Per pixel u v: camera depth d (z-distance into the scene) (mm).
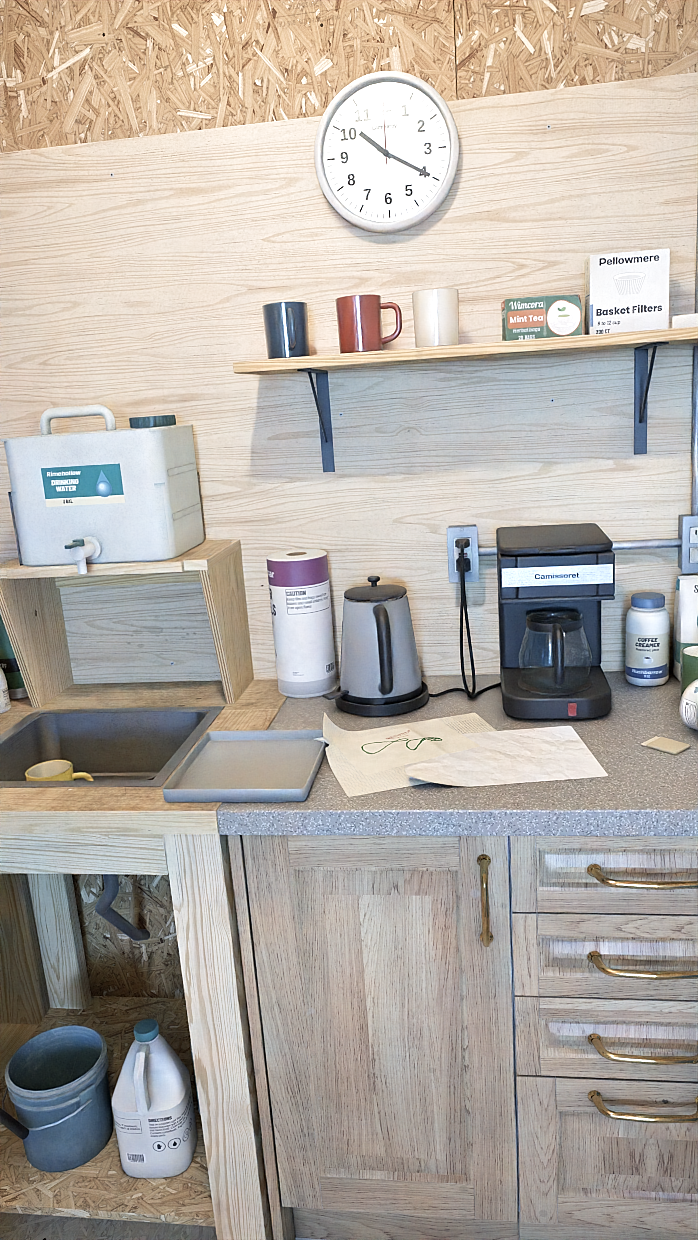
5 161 1703
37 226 1726
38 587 1819
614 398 1667
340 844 1325
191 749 1534
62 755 1787
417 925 1344
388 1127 1444
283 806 1293
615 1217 1429
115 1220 1682
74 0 1629
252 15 1597
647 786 1276
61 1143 1634
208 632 1891
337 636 1856
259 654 1889
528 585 1498
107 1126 1706
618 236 1597
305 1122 1462
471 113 1578
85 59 1651
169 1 1609
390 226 1606
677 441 1671
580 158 1574
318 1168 1483
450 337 1543
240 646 1805
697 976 1257
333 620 1848
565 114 1560
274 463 1782
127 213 1698
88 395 1796
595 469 1704
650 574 1740
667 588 1742
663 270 1511
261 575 1844
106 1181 1628
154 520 1596
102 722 1757
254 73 1620
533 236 1615
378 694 1629
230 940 1389
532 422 1697
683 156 1552
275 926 1376
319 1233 1600
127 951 2139
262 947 1388
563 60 1551
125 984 2164
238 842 1347
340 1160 1479
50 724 1769
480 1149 1430
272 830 1289
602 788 1280
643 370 1644
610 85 1539
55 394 1805
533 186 1595
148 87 1649
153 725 1744
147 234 1703
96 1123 1672
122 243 1713
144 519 1597
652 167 1563
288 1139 1475
